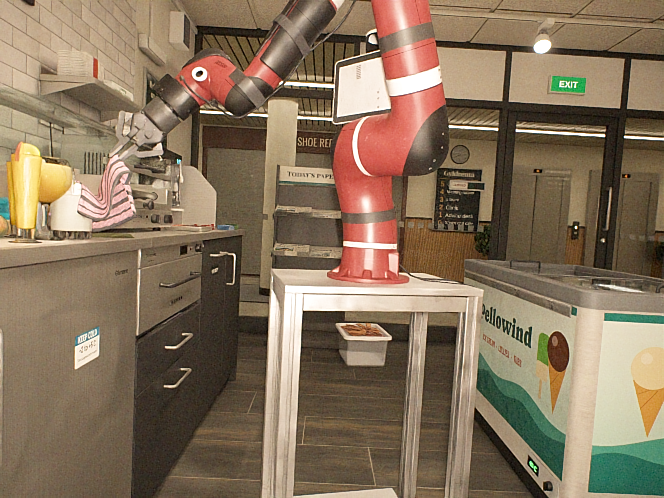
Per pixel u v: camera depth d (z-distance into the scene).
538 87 3.969
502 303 2.097
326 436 2.163
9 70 1.672
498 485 1.825
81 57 1.867
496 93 3.968
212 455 1.934
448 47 3.931
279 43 0.943
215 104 1.029
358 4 3.340
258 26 3.845
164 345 1.495
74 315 0.939
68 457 0.946
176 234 1.563
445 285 1.097
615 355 1.437
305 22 0.936
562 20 3.358
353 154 1.001
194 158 3.946
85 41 2.169
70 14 2.036
